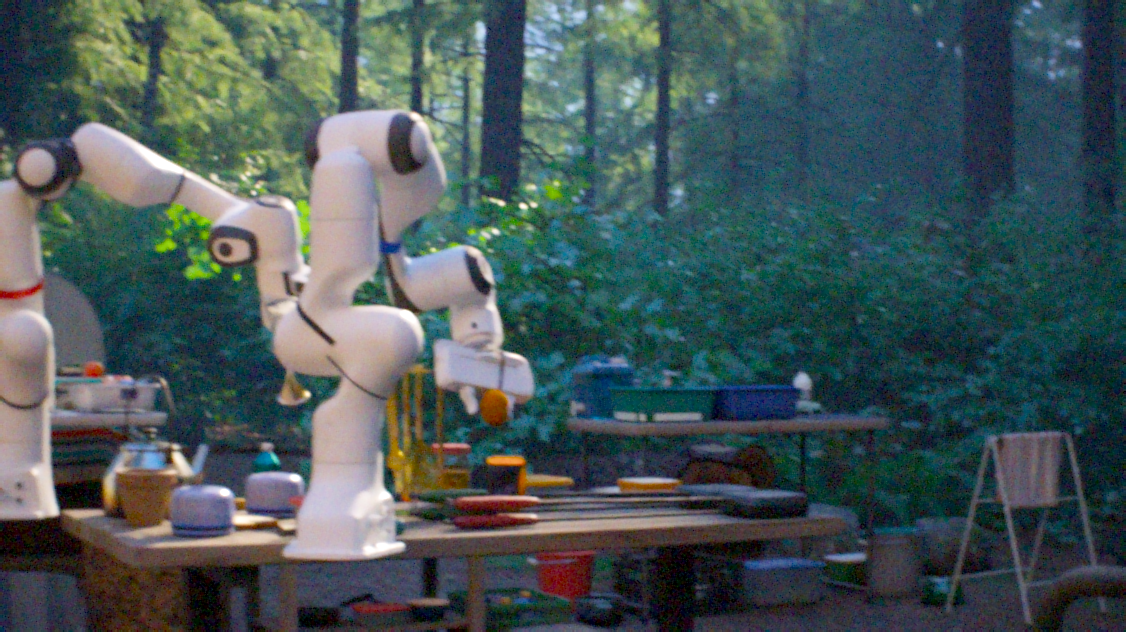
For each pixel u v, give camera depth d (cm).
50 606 546.9
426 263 330.7
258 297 1753.2
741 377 1150.8
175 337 1769.0
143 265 1913.1
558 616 625.8
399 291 329.9
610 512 364.8
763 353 1267.5
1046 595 127.5
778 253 1282.9
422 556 315.7
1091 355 1138.4
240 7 2790.7
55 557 815.9
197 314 1798.1
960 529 849.6
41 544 829.4
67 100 2358.5
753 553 348.7
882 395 1243.3
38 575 547.4
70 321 1361.8
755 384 1245.3
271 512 343.4
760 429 726.5
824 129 2968.8
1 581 545.1
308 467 1173.8
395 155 295.7
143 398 765.1
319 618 591.9
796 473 1046.9
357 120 298.8
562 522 343.9
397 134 295.1
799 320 1200.8
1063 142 3473.2
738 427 721.8
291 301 352.5
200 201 352.2
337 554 281.2
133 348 1802.0
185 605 329.3
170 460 341.1
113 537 309.9
